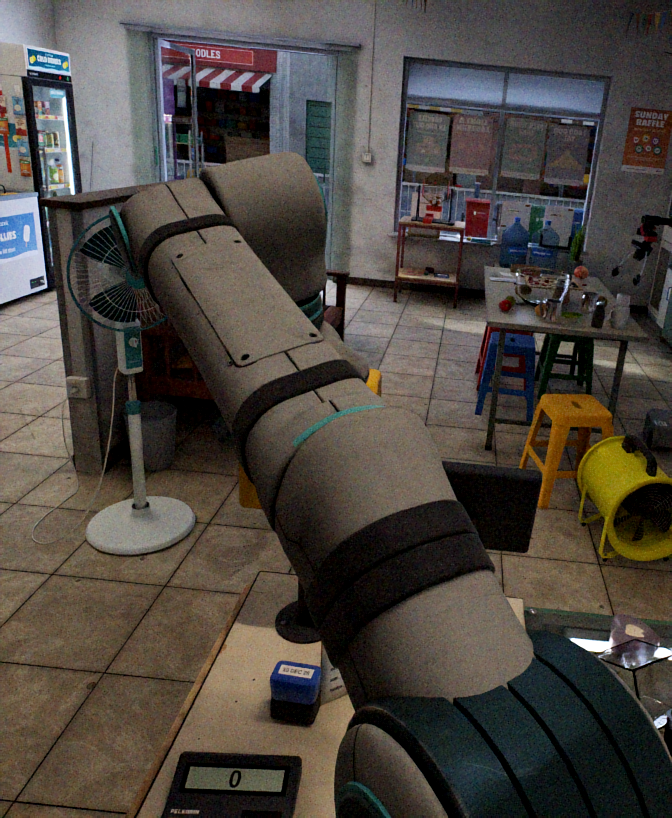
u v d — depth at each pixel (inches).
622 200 261.17
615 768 8.21
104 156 263.78
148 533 99.62
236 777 27.14
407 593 9.34
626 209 262.25
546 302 130.20
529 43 243.99
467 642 9.14
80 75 254.08
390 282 275.58
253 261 15.80
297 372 12.40
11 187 211.56
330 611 10.15
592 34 242.15
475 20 242.20
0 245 196.33
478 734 8.07
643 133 252.49
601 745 8.34
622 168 256.69
